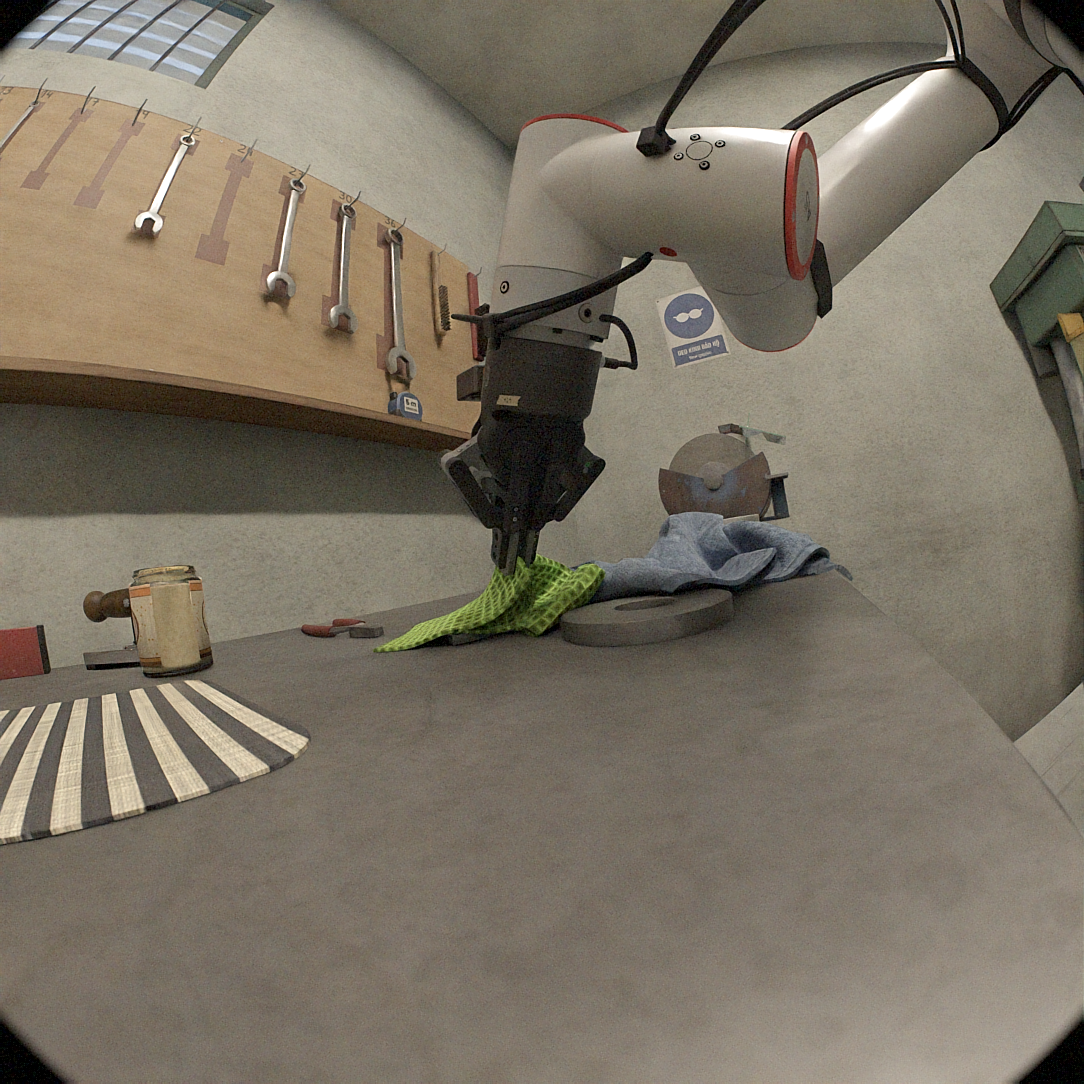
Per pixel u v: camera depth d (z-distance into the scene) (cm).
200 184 43.2
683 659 18.5
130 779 8.1
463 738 13.2
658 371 135.0
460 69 108.2
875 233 18.1
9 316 20.1
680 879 5.4
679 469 84.8
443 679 21.4
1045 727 17.3
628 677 17.5
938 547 91.3
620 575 33.3
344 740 13.5
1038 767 14.2
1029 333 60.2
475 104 130.1
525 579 30.3
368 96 80.5
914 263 85.3
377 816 8.4
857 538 105.1
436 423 94.2
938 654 90.6
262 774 10.3
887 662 11.6
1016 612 75.6
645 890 5.3
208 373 49.6
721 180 13.3
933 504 91.9
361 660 28.8
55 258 24.3
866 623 16.7
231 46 40.0
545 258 20.6
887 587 100.3
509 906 5.3
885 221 17.3
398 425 73.8
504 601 31.2
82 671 25.9
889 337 94.6
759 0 6.1
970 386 81.7
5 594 23.0
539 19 85.3
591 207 18.1
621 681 17.1
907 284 88.2
